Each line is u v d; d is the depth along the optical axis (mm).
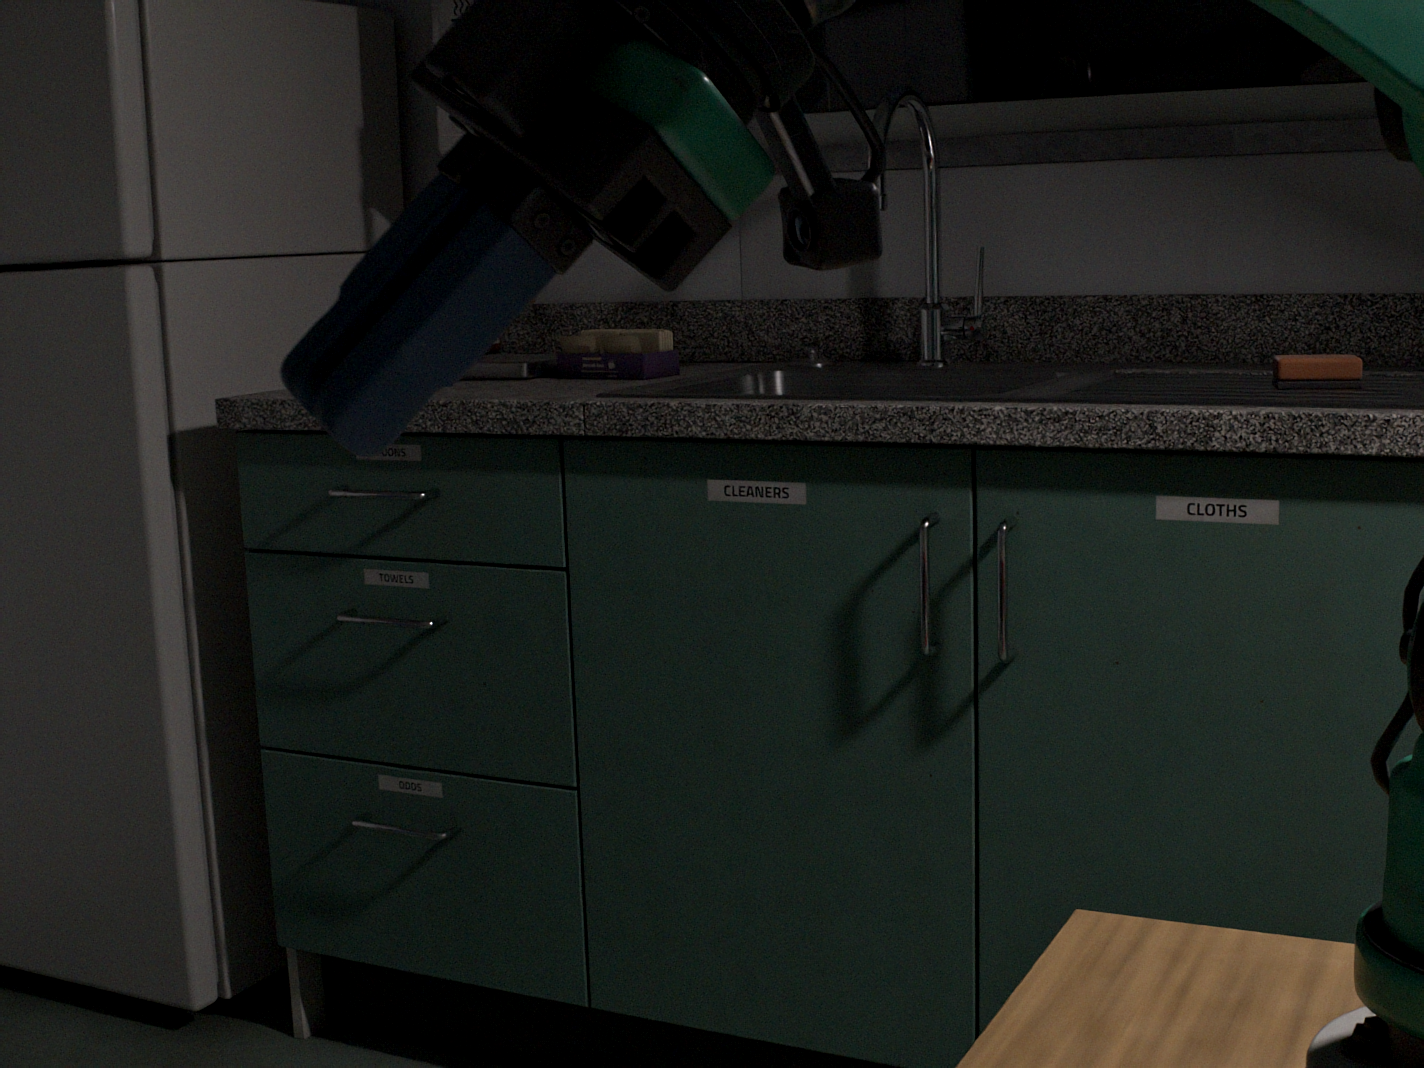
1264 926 1799
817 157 414
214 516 2462
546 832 2197
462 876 2271
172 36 2334
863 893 2007
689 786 2089
